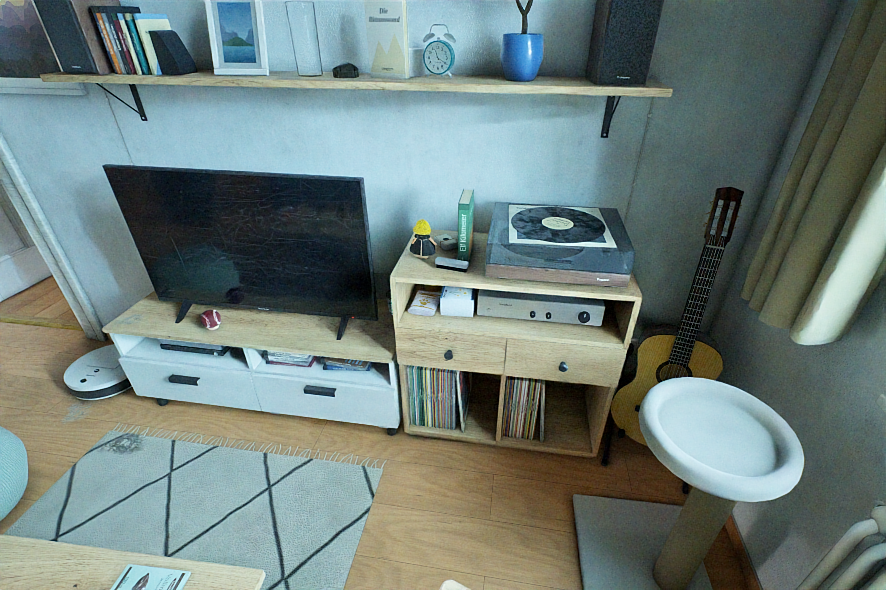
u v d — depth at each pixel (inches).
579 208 61.07
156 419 78.19
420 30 56.55
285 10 57.74
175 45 57.25
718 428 43.89
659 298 71.50
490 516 63.14
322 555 58.37
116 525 61.71
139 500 64.91
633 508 62.94
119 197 63.88
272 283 67.93
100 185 76.68
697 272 57.28
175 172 60.28
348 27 57.65
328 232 61.56
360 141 65.43
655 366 63.72
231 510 63.66
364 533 61.04
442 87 51.04
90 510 63.56
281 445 73.51
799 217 39.54
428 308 60.97
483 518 62.89
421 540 60.24
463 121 61.66
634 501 63.88
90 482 67.36
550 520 62.65
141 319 71.88
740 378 62.46
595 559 57.02
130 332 69.18
